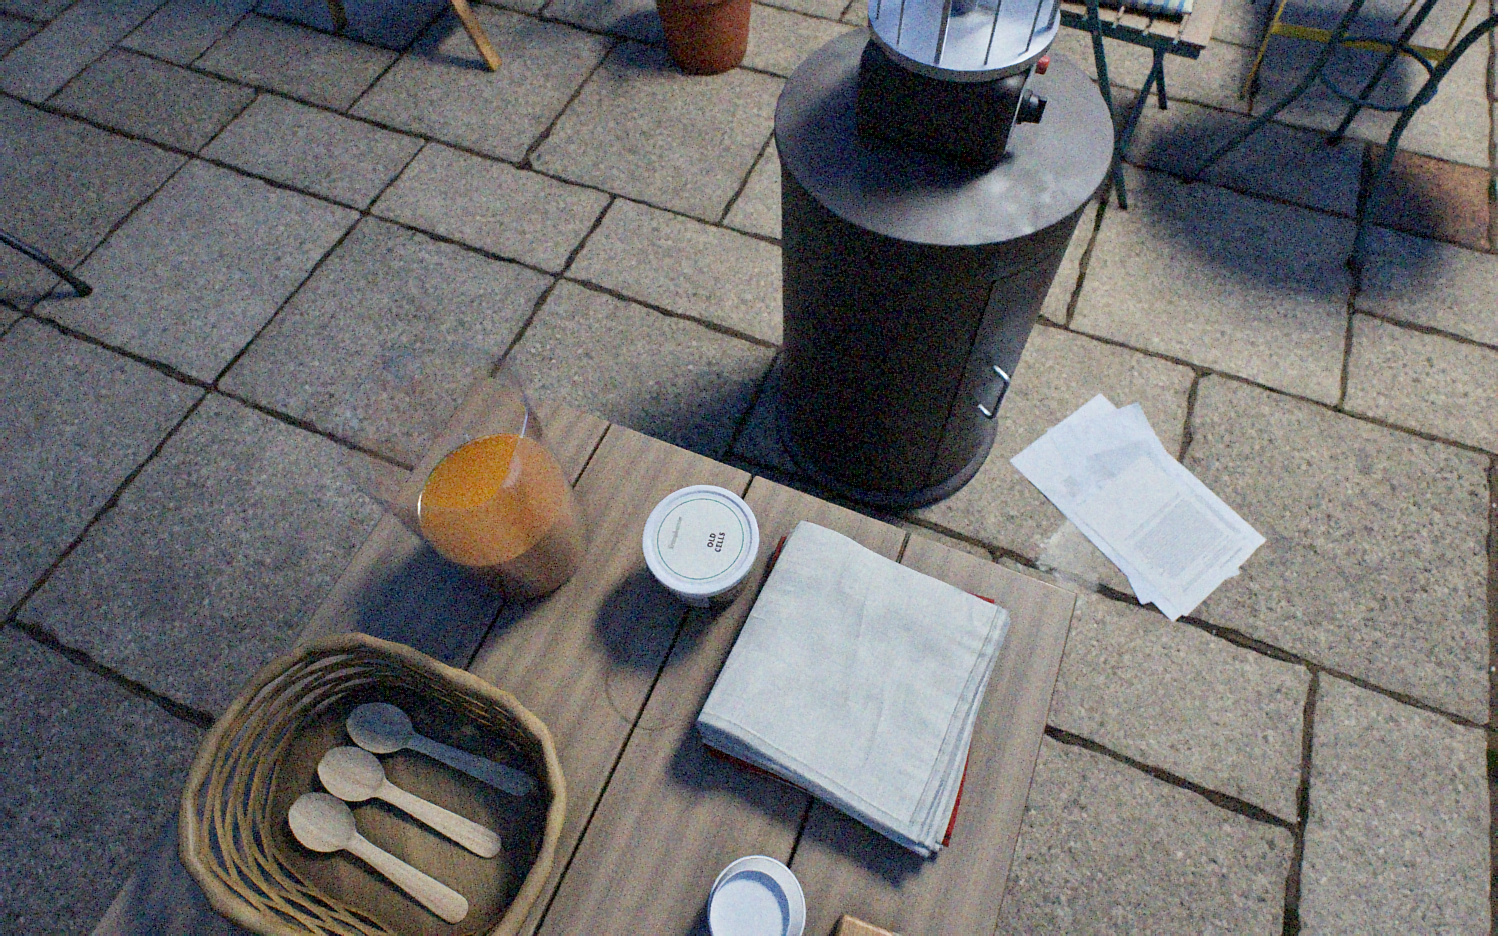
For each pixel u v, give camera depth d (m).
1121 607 1.563
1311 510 1.647
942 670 0.620
